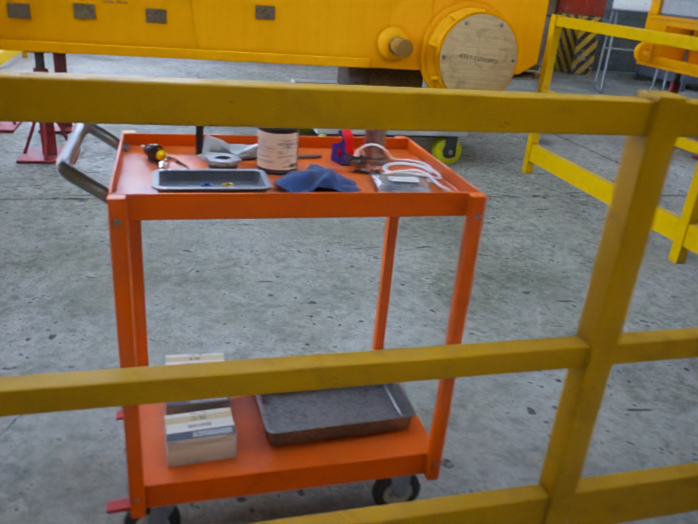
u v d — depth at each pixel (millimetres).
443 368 1215
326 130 4481
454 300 1362
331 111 959
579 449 1391
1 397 1014
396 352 1207
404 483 1613
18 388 1019
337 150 1507
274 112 938
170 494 1403
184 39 3978
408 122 996
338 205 1222
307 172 1287
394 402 1708
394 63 4367
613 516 1531
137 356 1738
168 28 3930
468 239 1297
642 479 1520
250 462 1468
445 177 1450
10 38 3743
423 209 1272
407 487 1621
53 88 852
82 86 860
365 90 960
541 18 4497
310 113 952
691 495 1574
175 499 1412
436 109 999
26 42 3754
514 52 4304
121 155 1393
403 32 4242
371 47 4284
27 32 3752
